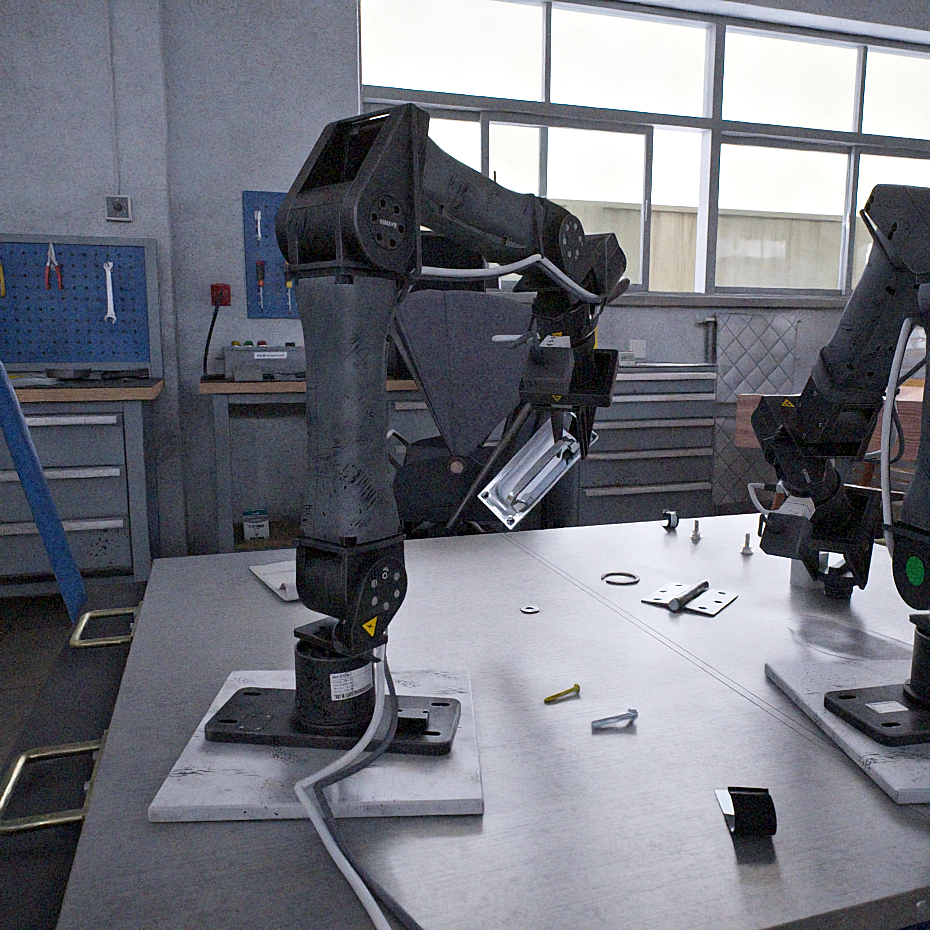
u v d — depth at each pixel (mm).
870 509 890
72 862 509
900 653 793
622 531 1310
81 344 2847
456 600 958
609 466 3305
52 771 617
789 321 3924
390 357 3026
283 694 653
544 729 638
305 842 494
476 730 637
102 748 614
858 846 490
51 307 2802
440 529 1771
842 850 486
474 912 433
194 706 679
